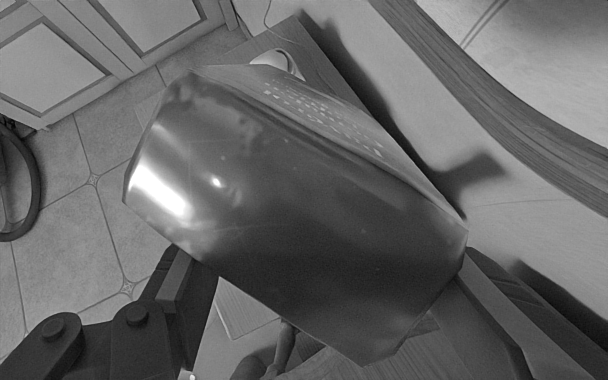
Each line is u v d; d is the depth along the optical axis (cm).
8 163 166.8
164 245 133.1
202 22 146.7
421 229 7.8
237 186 9.0
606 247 33.6
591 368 7.4
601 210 28.9
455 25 30.9
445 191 50.7
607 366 7.5
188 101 9.2
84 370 7.6
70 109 155.7
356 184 8.1
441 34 32.7
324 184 8.4
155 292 9.6
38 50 121.3
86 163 155.1
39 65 127.1
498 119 30.3
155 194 9.8
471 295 7.8
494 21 27.0
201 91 9.2
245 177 8.9
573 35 23.8
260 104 9.2
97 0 115.8
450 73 32.8
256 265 9.1
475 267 8.5
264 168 8.8
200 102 9.1
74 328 8.0
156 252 133.0
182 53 162.2
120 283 132.5
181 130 9.4
